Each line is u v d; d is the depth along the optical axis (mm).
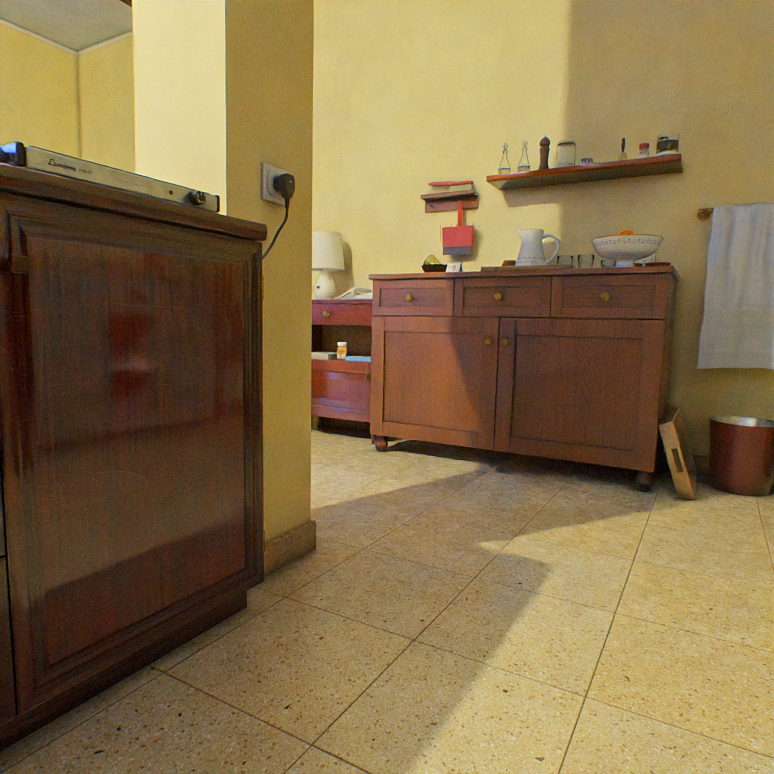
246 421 1131
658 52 2401
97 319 843
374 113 3115
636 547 1622
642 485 2167
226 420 1087
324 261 3096
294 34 1350
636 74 2451
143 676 987
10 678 760
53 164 786
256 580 1180
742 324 2268
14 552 754
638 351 2117
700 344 2335
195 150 1238
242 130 1230
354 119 3182
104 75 4239
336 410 2989
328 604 1258
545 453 2322
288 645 1094
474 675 1012
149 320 922
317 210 3365
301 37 1372
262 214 1303
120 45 4119
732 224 2243
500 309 2364
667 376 2384
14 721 819
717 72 2302
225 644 1092
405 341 2613
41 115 4187
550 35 2615
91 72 4313
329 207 3320
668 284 2057
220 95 1187
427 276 2502
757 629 1184
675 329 2465
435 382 2554
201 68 1208
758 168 2262
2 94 3948
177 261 960
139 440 922
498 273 2339
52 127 4263
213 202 1040
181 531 1012
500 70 2746
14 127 4033
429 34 2913
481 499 2044
